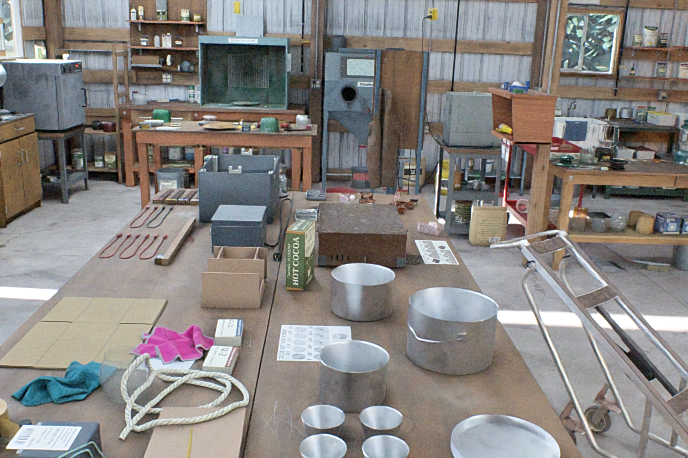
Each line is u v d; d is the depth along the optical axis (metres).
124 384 1.469
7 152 5.664
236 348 1.743
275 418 1.474
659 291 4.763
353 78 7.133
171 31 7.477
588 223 5.355
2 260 4.927
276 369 1.691
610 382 2.898
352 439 1.407
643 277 5.043
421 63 5.425
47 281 4.553
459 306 1.874
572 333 4.023
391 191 5.898
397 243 2.425
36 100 6.297
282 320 1.982
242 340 1.844
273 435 1.411
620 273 5.116
